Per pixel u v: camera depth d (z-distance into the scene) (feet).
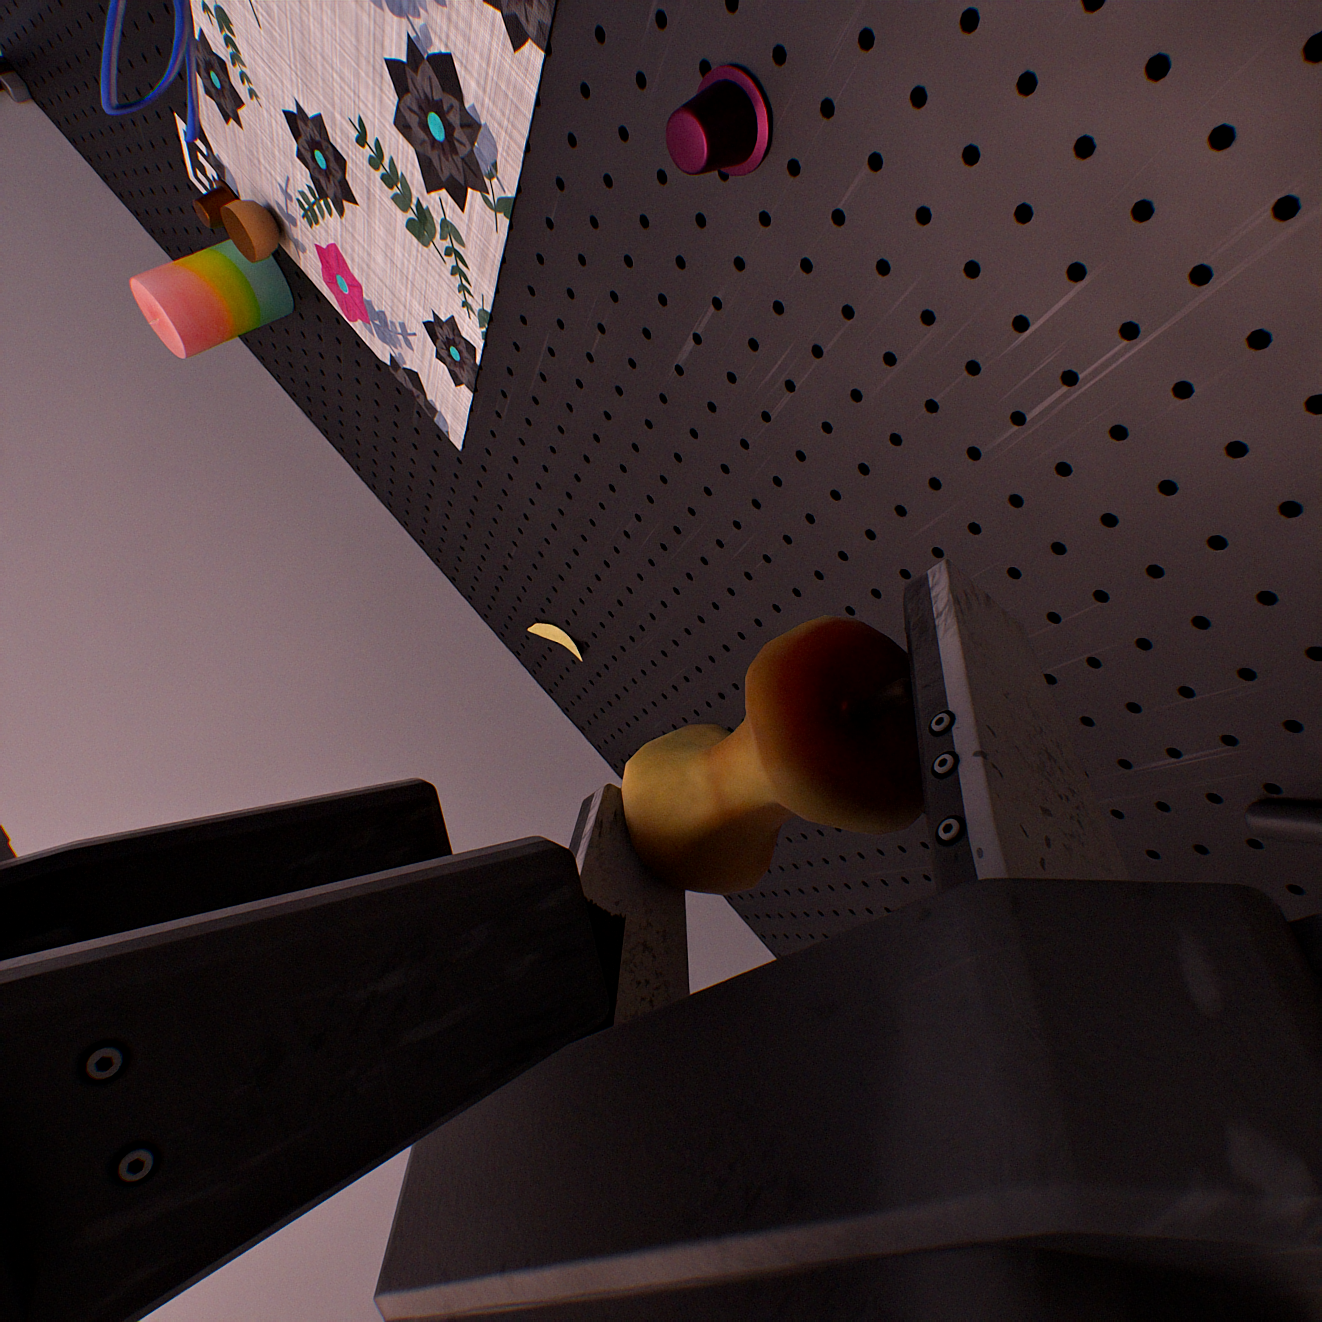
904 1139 0.201
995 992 0.203
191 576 2.595
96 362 2.707
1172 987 0.199
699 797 0.484
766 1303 0.215
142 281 2.147
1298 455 0.834
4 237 2.739
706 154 1.004
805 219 1.067
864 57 0.900
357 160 1.704
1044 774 0.331
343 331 2.259
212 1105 0.235
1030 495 1.075
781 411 1.296
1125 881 0.220
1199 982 0.200
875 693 0.386
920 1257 0.192
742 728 0.442
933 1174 0.191
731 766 0.457
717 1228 0.228
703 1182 0.240
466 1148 0.339
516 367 1.757
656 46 1.070
